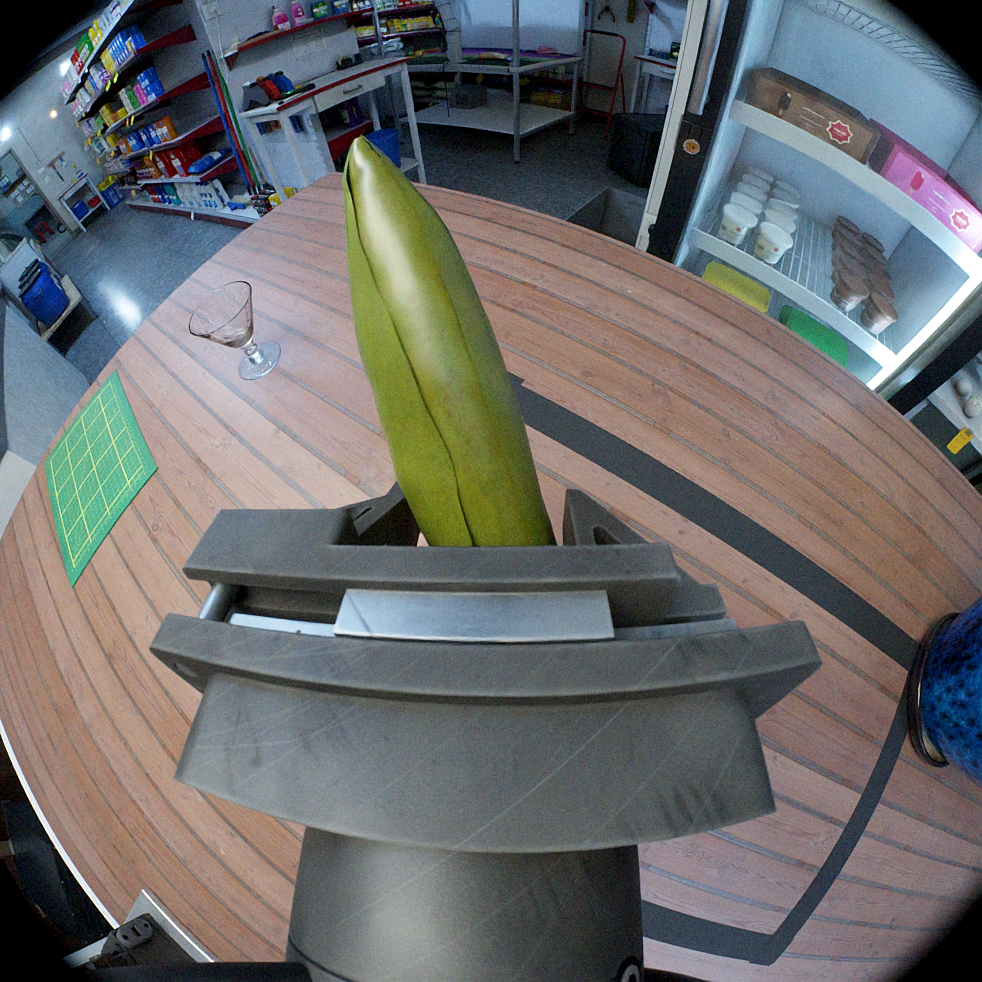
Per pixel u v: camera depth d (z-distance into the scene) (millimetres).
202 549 62
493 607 55
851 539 317
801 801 229
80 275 2442
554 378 395
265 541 63
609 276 455
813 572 309
